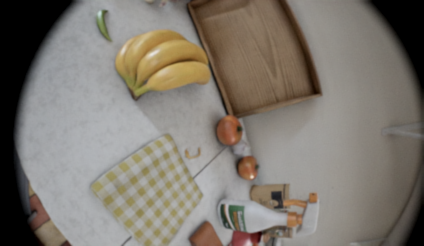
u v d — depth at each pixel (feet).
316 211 0.624
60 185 0.252
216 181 1.047
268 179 1.868
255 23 0.997
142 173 0.537
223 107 1.316
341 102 1.036
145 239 0.476
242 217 0.855
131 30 0.513
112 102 0.465
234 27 1.058
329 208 1.552
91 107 0.383
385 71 0.616
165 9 0.729
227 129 1.010
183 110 0.852
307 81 1.108
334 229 1.626
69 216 0.253
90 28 0.309
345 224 1.487
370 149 1.007
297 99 1.076
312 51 0.970
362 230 1.335
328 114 1.160
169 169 0.681
